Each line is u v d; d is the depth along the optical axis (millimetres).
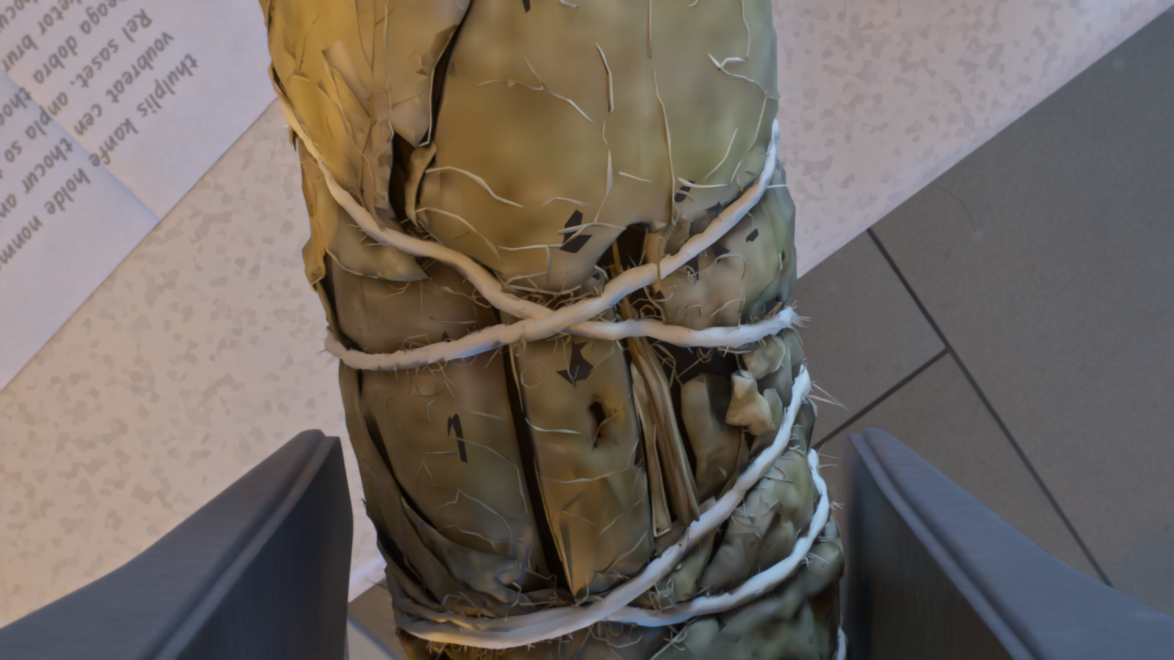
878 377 1389
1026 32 464
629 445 121
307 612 128
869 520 131
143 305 440
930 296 1392
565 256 116
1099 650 92
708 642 128
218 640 102
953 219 1392
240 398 444
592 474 122
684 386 124
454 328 120
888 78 460
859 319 1386
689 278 120
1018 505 1405
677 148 116
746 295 124
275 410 445
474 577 125
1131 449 1415
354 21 114
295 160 444
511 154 114
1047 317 1404
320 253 127
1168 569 1422
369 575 452
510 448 123
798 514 131
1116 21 468
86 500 440
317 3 115
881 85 460
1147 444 1416
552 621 126
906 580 118
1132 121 1407
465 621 129
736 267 122
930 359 1395
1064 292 1405
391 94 114
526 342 119
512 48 112
